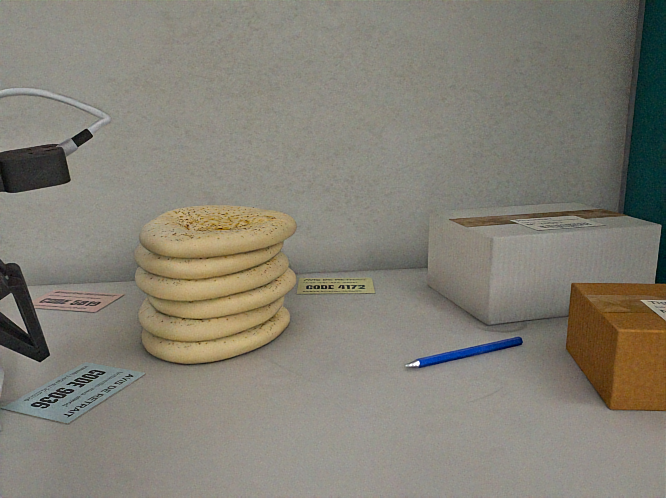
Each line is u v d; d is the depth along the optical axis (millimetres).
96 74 853
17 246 892
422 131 933
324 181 931
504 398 559
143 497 427
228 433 505
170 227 641
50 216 888
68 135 867
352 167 931
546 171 975
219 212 713
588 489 433
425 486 437
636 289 621
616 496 425
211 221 685
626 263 759
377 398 560
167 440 496
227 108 887
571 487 435
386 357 644
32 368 624
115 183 890
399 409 541
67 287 874
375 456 473
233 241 615
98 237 904
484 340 685
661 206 902
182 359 625
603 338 553
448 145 944
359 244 961
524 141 959
